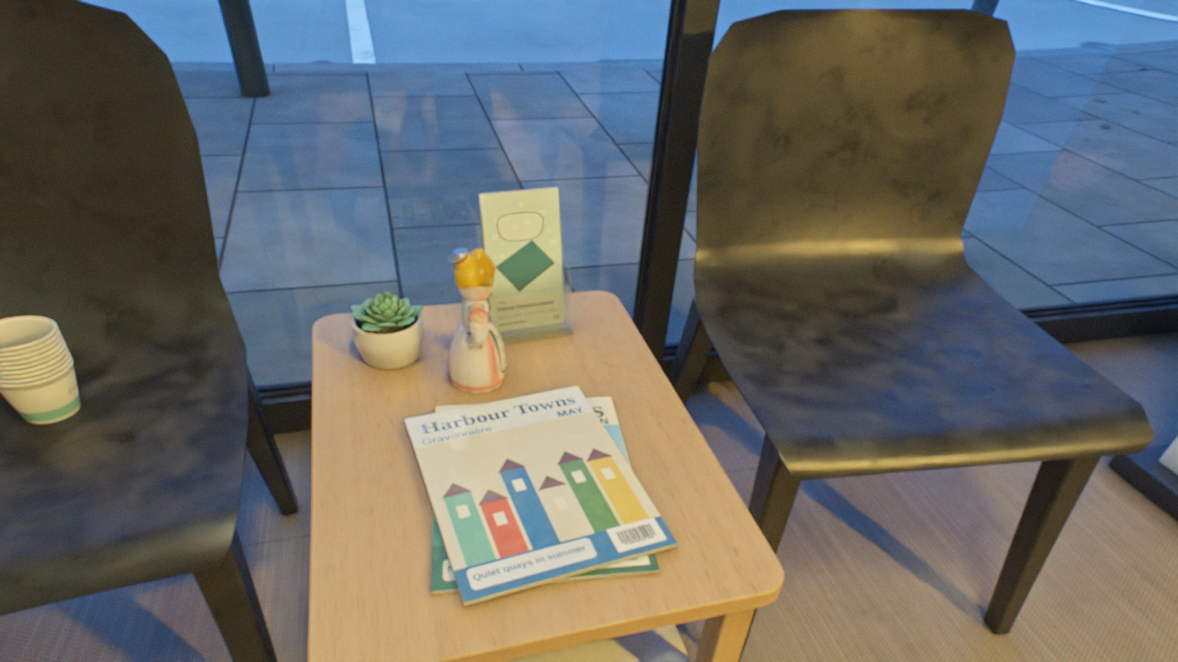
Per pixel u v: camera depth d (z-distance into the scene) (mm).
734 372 962
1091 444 914
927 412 930
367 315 971
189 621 1135
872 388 968
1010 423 920
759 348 1020
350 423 907
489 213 992
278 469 1189
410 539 770
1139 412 939
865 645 1156
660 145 1292
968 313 1122
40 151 895
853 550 1301
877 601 1220
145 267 967
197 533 723
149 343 953
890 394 959
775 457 893
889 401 945
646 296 1470
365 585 725
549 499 807
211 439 821
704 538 790
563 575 731
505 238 1013
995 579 1271
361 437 888
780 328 1071
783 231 1164
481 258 875
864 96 1098
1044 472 1028
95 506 746
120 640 1110
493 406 927
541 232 1027
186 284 978
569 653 943
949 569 1281
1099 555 1329
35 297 953
